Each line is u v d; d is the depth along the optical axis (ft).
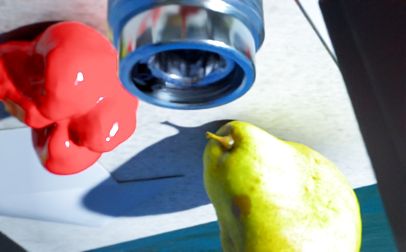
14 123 0.808
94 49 0.590
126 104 0.606
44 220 1.156
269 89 0.789
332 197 0.852
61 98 0.566
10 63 0.610
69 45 0.574
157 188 1.060
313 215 0.822
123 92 0.609
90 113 0.591
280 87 0.787
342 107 0.855
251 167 0.814
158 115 0.826
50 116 0.580
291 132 0.914
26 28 0.627
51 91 0.563
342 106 0.852
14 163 0.912
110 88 0.598
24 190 1.012
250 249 0.814
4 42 0.645
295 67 0.746
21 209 1.091
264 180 0.814
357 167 1.069
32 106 0.583
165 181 1.034
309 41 0.697
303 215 0.817
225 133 0.836
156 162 0.968
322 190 0.847
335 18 0.169
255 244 0.810
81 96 0.575
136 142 0.895
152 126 0.853
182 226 1.283
